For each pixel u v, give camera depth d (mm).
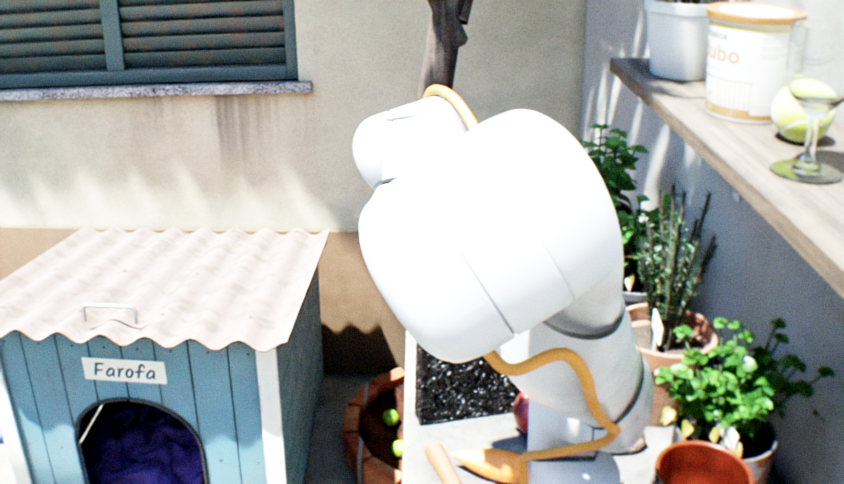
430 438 1086
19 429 1870
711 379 868
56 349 1763
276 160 2477
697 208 1304
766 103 826
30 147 2595
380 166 580
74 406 1814
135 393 1771
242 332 1606
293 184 2496
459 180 325
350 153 2432
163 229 2611
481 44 2257
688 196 1351
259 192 2523
